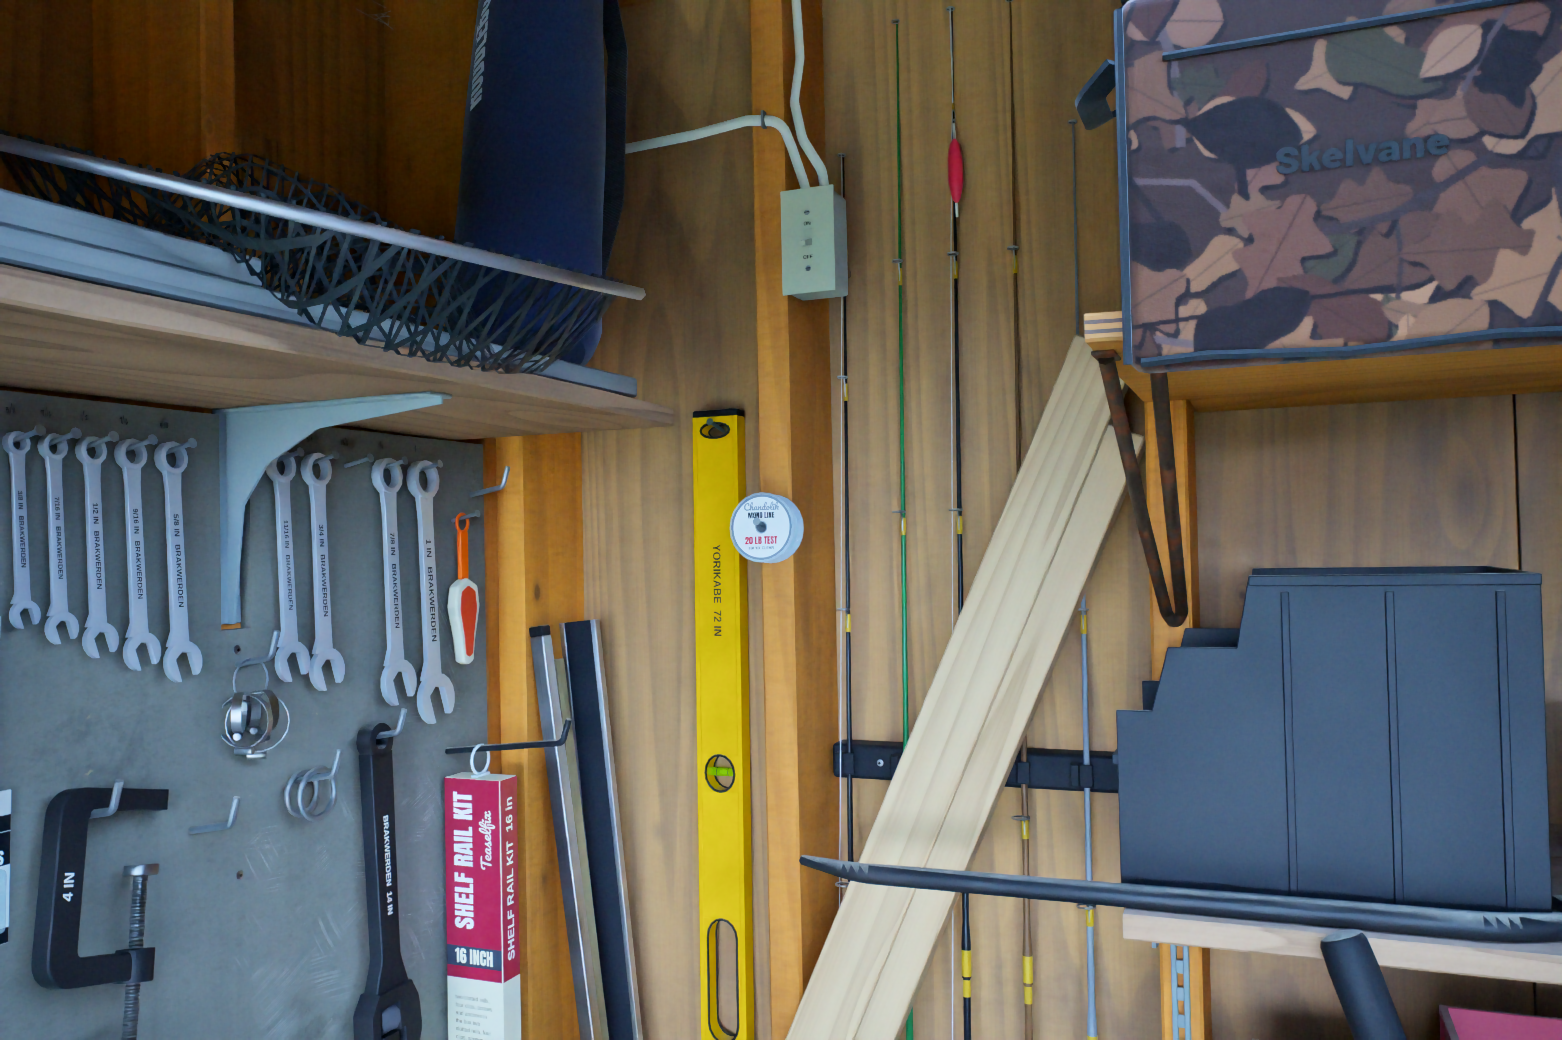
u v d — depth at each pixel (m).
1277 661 0.913
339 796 1.188
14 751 0.884
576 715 1.503
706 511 1.476
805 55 1.393
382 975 1.180
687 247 1.521
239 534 1.074
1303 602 0.907
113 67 1.117
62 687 0.920
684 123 1.525
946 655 1.230
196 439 1.041
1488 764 0.859
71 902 0.881
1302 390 1.099
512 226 1.152
